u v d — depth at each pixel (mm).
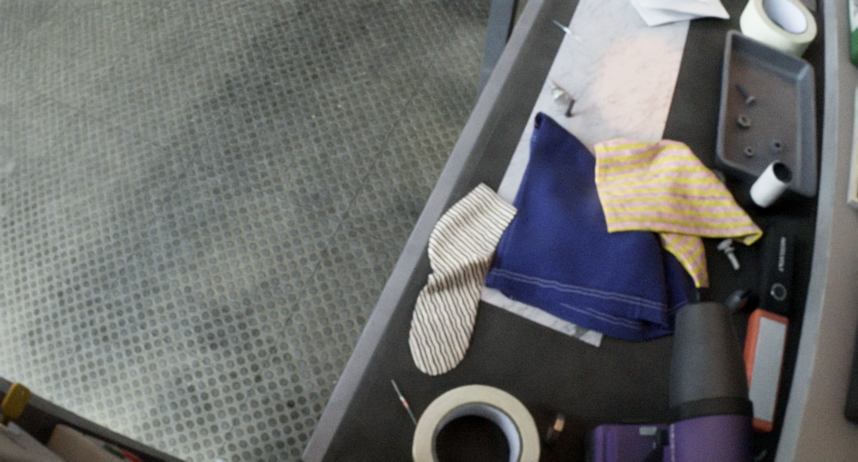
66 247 1699
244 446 1497
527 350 666
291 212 1785
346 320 1657
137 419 1503
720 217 723
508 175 756
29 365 1536
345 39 2073
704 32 889
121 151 1850
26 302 1616
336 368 1600
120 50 2031
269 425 1525
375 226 1779
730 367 411
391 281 740
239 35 2069
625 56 851
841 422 292
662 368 662
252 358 1598
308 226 1769
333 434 660
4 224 1719
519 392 646
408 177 1852
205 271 1694
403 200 1818
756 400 621
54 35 2064
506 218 719
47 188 1781
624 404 644
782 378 660
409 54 2055
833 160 369
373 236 1766
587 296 676
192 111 1924
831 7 445
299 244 1744
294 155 1867
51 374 1532
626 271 675
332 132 1908
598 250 691
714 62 862
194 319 1633
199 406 1533
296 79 1991
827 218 352
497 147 774
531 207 722
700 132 803
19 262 1668
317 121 1923
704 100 828
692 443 396
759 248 727
